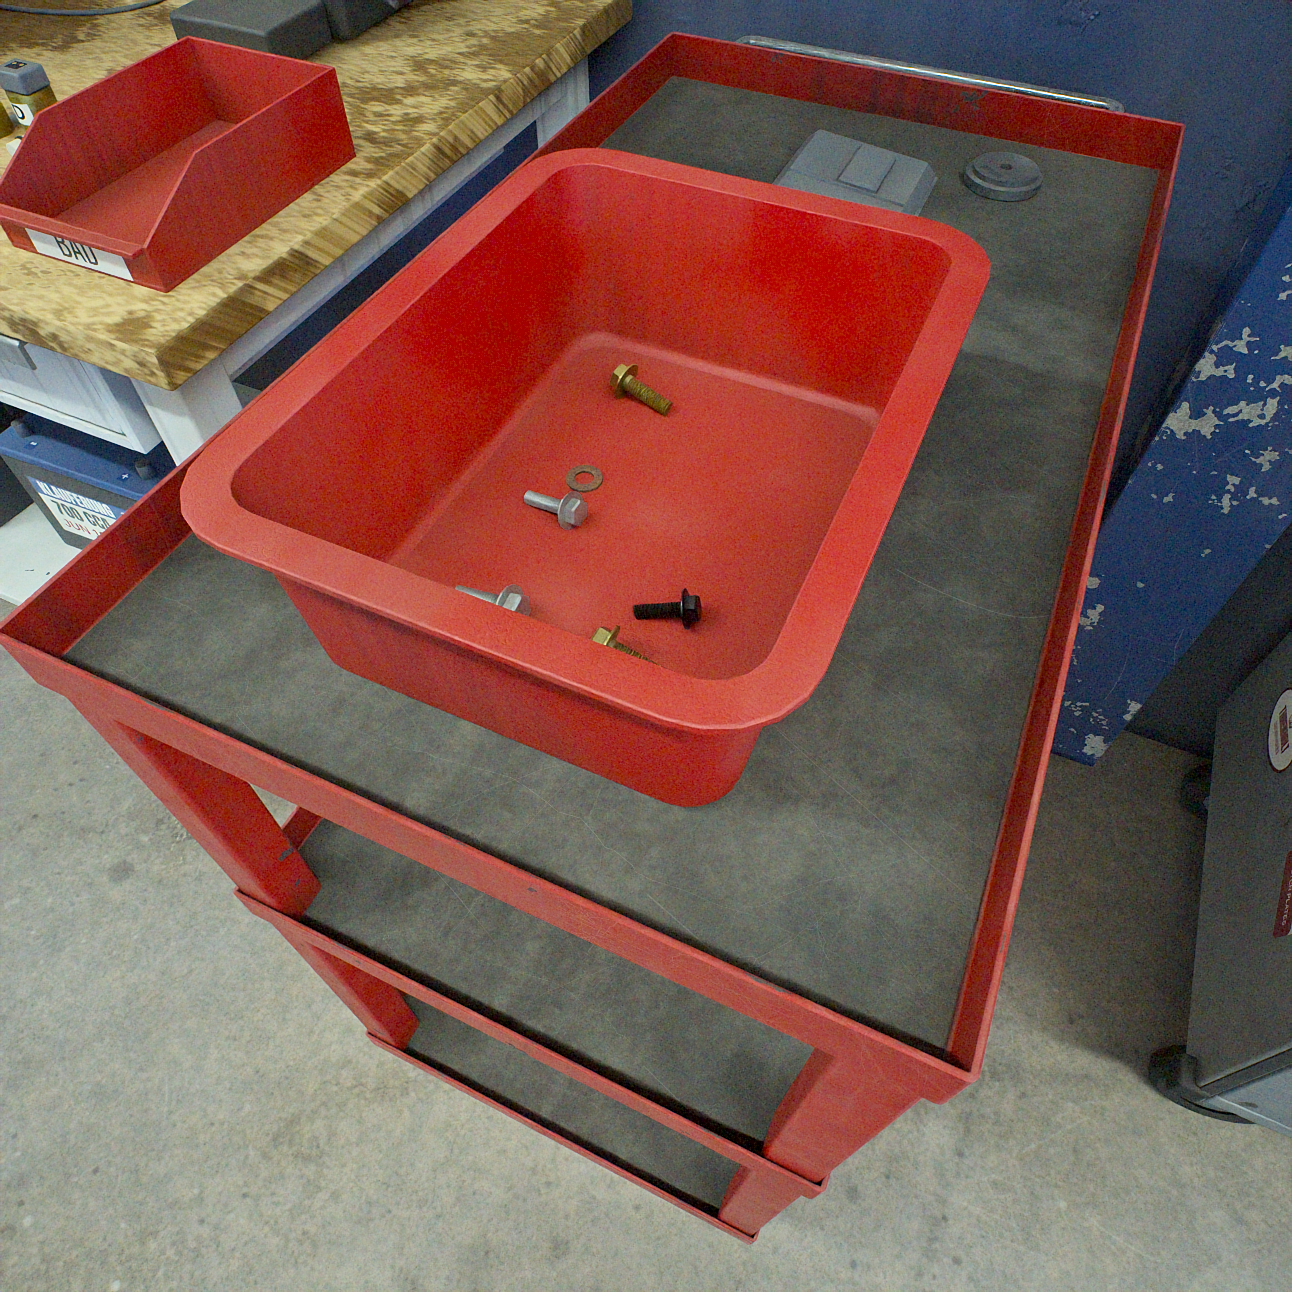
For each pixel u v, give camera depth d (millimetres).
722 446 522
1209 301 894
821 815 386
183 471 469
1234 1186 1018
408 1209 1003
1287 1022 794
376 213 659
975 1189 1016
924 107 773
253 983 1150
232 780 535
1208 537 982
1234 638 1173
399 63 772
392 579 320
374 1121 1056
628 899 363
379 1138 1045
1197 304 900
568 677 295
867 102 789
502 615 310
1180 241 866
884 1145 1042
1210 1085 894
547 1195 1011
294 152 615
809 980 344
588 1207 1005
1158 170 734
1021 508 498
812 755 404
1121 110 753
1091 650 1171
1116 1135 1049
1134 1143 1044
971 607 455
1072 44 790
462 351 472
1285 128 770
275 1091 1075
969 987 341
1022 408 550
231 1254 978
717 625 443
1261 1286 963
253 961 1167
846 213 474
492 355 499
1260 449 889
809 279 501
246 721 414
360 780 396
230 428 369
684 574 463
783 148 753
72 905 1211
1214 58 756
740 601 452
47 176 596
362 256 723
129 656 436
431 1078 1084
